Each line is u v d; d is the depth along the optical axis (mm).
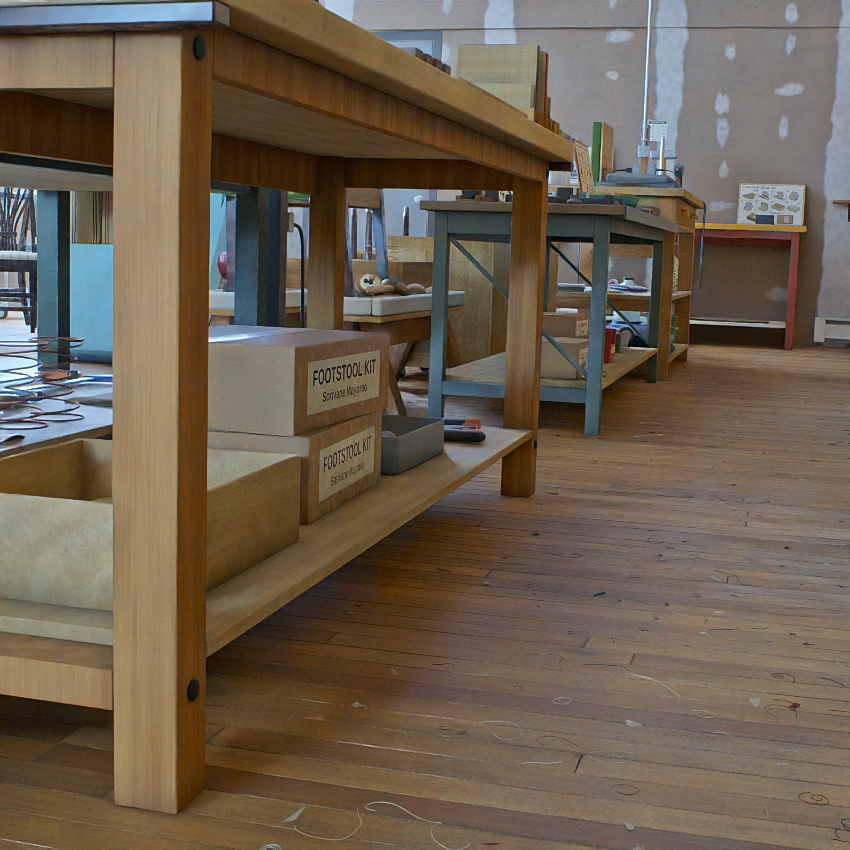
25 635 1400
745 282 9160
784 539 2696
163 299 1232
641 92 9185
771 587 2294
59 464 1825
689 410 4943
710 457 3785
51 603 1457
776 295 9115
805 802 1375
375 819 1308
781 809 1359
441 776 1422
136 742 1300
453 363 5331
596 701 1679
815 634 2011
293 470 1780
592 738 1548
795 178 8983
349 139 2594
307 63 1504
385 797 1362
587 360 4370
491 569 2364
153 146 1215
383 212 4799
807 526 2836
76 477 1872
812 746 1541
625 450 3867
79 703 1312
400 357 5387
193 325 1263
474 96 2077
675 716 1631
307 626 1971
